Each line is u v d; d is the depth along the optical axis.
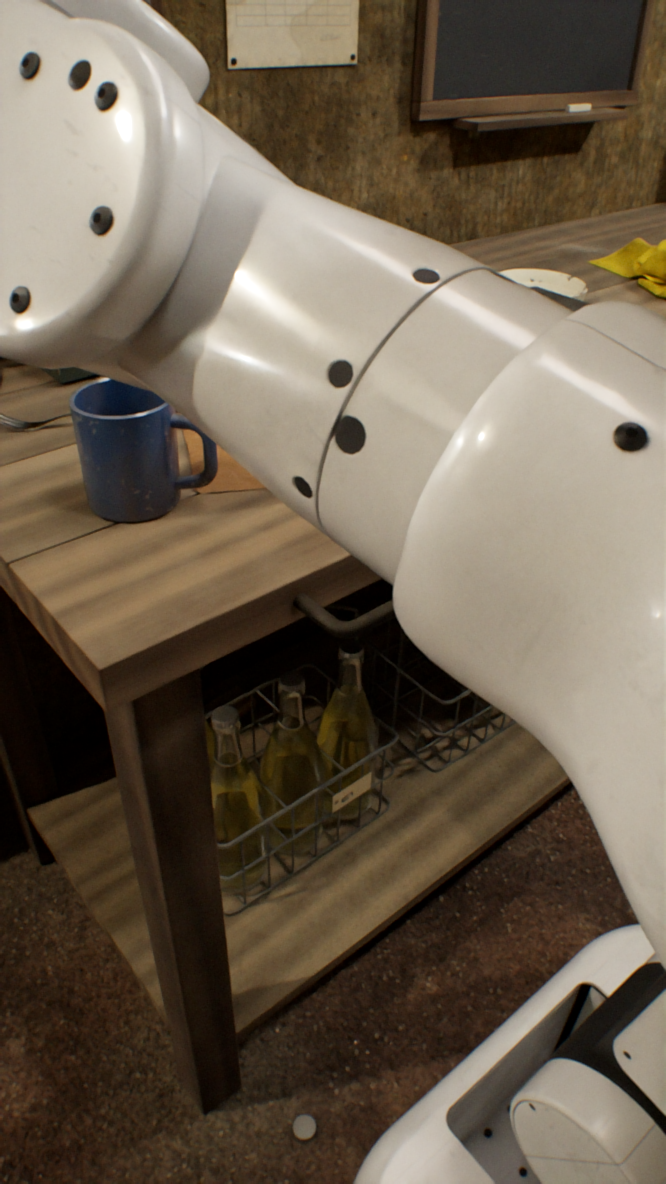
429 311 0.173
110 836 1.205
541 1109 0.562
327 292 0.180
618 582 0.143
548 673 0.161
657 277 1.232
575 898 1.294
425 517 0.163
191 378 0.198
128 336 0.198
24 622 1.197
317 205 0.193
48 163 0.191
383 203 1.265
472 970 1.195
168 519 0.670
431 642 0.181
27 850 1.344
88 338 0.192
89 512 0.676
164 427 0.633
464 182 1.353
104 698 0.541
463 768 1.325
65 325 0.189
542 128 1.410
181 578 0.605
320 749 1.150
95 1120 1.019
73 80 0.190
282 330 0.183
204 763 0.687
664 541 0.139
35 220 0.192
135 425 0.613
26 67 0.192
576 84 1.394
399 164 1.250
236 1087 1.044
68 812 1.237
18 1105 1.029
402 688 1.472
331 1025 1.126
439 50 1.181
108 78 0.183
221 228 0.192
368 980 1.180
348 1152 0.996
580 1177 0.554
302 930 1.092
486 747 1.362
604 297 1.174
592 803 0.165
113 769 1.307
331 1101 1.045
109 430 0.612
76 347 0.195
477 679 0.178
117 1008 1.138
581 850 1.367
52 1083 1.053
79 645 0.544
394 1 1.112
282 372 0.183
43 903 1.267
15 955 1.196
